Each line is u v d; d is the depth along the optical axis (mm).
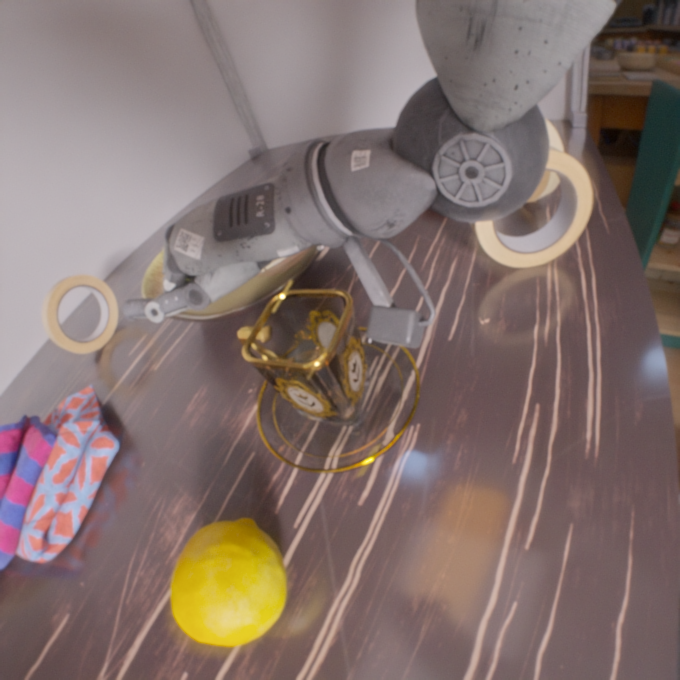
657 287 946
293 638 140
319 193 159
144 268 549
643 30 1652
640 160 716
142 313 228
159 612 160
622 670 89
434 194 133
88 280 375
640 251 744
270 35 623
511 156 111
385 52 579
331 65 645
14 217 418
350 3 513
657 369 176
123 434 278
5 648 150
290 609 151
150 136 615
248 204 184
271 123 838
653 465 142
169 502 217
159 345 359
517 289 262
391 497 184
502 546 146
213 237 189
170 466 239
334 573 161
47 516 197
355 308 302
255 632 118
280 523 189
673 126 500
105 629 155
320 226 169
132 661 139
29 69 365
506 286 268
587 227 291
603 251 262
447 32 88
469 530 158
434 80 117
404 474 191
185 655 140
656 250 738
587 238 280
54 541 196
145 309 225
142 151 610
